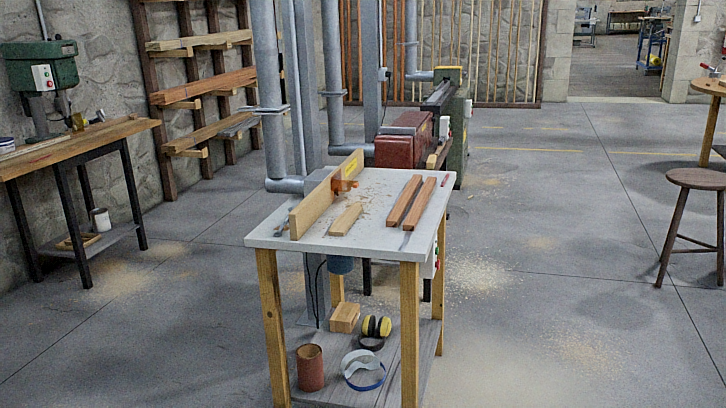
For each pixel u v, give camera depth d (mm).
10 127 3214
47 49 2949
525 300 2975
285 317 2901
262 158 5852
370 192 2078
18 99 3254
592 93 8776
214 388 2387
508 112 7632
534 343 2609
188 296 3146
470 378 2388
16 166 2792
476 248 3602
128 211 4260
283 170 2024
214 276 3365
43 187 3469
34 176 3398
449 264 3403
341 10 8295
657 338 2611
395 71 8342
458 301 2990
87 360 2609
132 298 3147
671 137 6063
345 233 1717
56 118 3532
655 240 3619
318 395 2026
